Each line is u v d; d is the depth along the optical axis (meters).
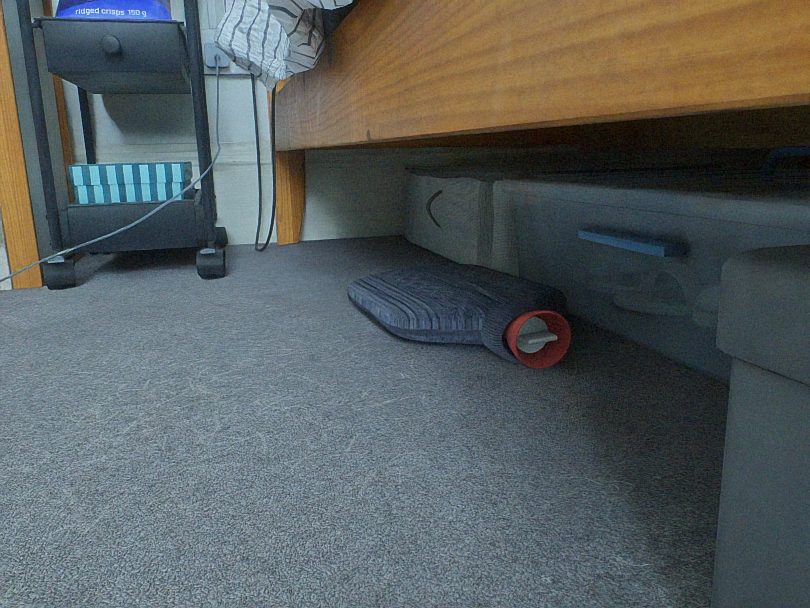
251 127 1.441
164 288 0.991
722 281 0.225
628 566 0.308
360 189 1.510
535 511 0.356
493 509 0.360
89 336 0.732
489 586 0.296
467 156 1.560
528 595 0.290
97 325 0.780
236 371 0.601
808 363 0.192
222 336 0.719
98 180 1.017
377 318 0.704
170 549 0.330
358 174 1.502
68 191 1.310
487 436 0.451
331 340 0.692
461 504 0.365
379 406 0.509
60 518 0.362
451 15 0.304
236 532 0.344
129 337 0.724
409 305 0.664
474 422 0.475
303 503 0.371
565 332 0.587
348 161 1.491
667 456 0.416
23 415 0.510
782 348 0.201
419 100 0.363
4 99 0.959
